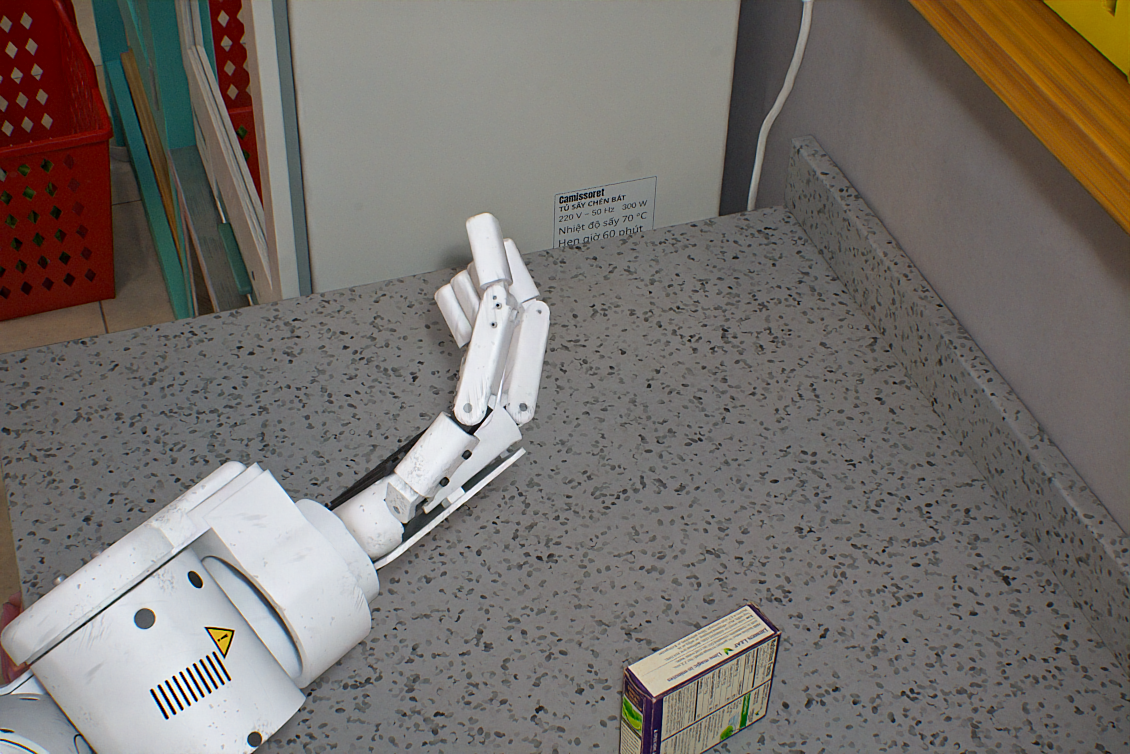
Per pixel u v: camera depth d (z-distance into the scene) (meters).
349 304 1.260
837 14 1.254
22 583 1.061
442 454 0.701
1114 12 0.669
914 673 1.026
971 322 1.159
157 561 0.682
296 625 0.700
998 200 1.096
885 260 1.217
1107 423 1.030
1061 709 1.009
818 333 1.249
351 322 1.246
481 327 0.707
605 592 1.066
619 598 1.062
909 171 1.199
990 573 1.085
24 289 2.546
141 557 0.674
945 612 1.061
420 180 1.301
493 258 0.711
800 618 1.054
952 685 1.020
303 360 1.215
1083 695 1.017
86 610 0.663
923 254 1.204
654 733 0.935
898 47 1.178
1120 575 1.011
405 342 1.231
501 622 1.046
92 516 1.102
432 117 1.269
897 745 0.988
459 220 1.337
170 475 1.130
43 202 2.377
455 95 1.263
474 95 1.268
